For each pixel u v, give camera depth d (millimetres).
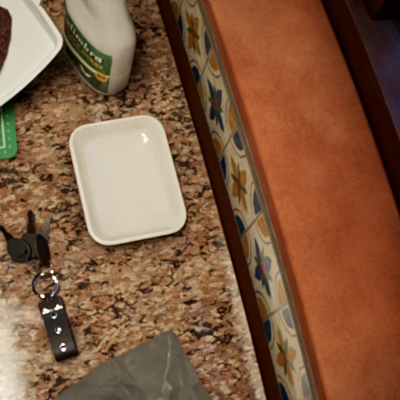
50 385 814
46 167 887
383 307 671
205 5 778
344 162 712
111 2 768
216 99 858
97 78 879
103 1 766
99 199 870
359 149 717
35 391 812
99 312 840
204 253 865
